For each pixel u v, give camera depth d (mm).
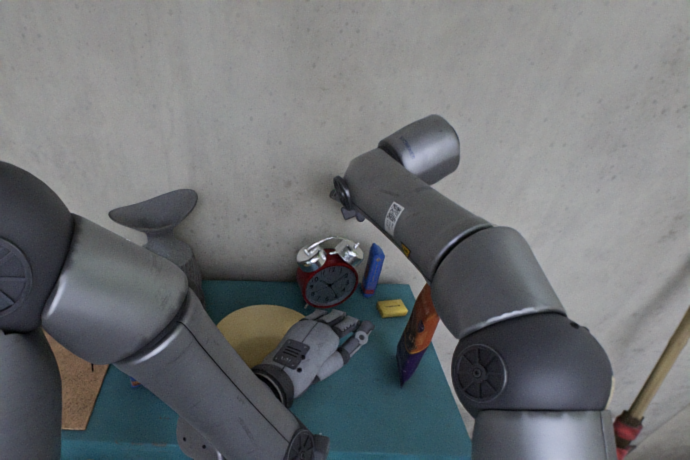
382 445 624
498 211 800
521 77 639
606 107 661
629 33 590
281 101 683
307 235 862
